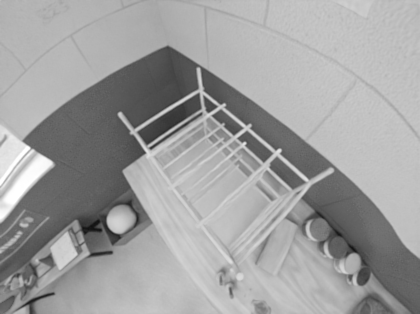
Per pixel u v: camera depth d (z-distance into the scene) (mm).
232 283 485
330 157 388
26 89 409
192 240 565
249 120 594
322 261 496
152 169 710
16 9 247
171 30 614
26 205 675
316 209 575
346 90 261
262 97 465
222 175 675
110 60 598
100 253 1107
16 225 645
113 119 808
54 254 895
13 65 310
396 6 112
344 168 367
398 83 164
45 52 390
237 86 525
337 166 384
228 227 576
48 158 662
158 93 897
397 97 179
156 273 1189
